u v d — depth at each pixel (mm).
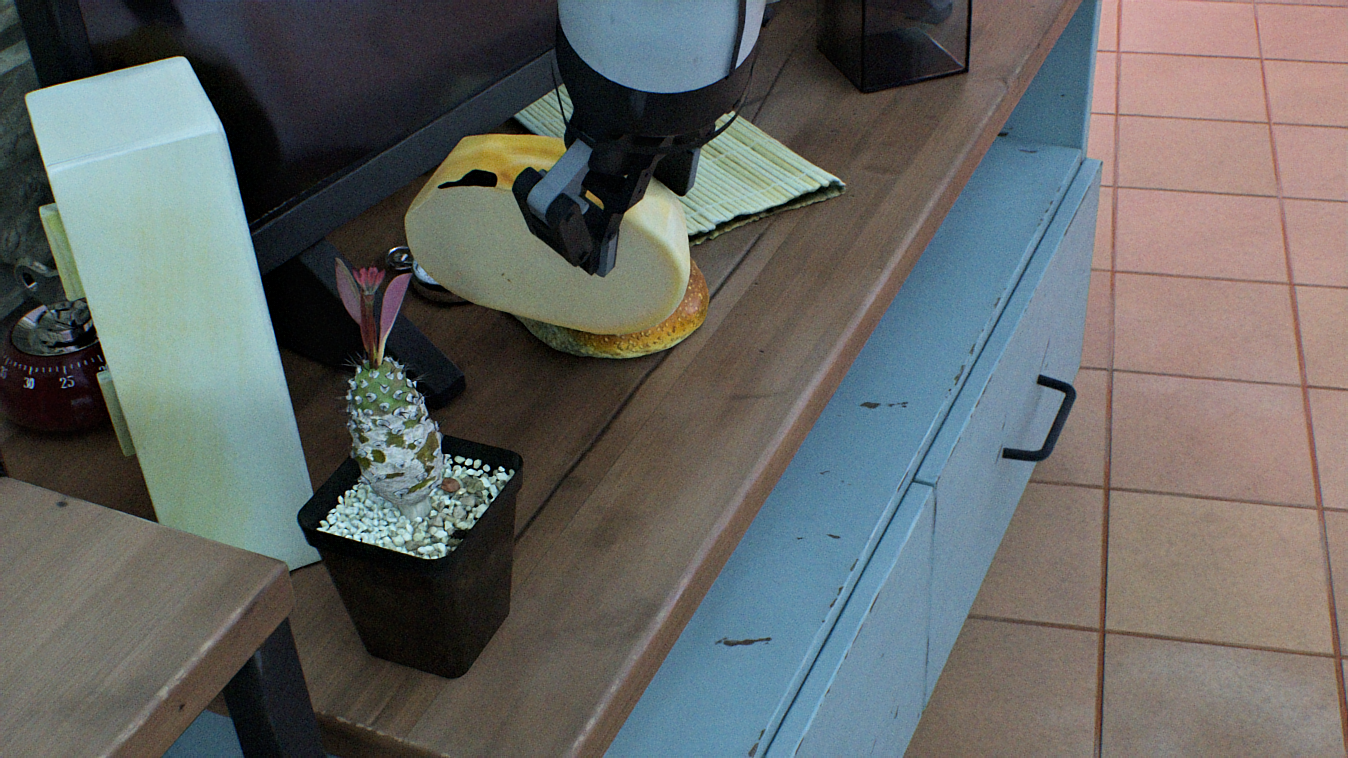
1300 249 1932
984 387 1232
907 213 943
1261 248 1939
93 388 799
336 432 807
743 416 799
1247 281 1888
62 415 799
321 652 686
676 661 1007
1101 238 1975
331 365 853
